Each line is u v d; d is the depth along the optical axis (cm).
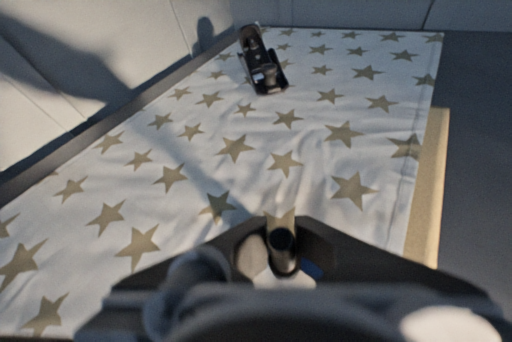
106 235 18.5
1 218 21.7
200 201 19.4
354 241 8.4
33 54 27.2
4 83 26.0
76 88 32.1
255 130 24.9
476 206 15.5
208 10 47.8
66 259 17.6
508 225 14.4
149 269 6.6
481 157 18.1
